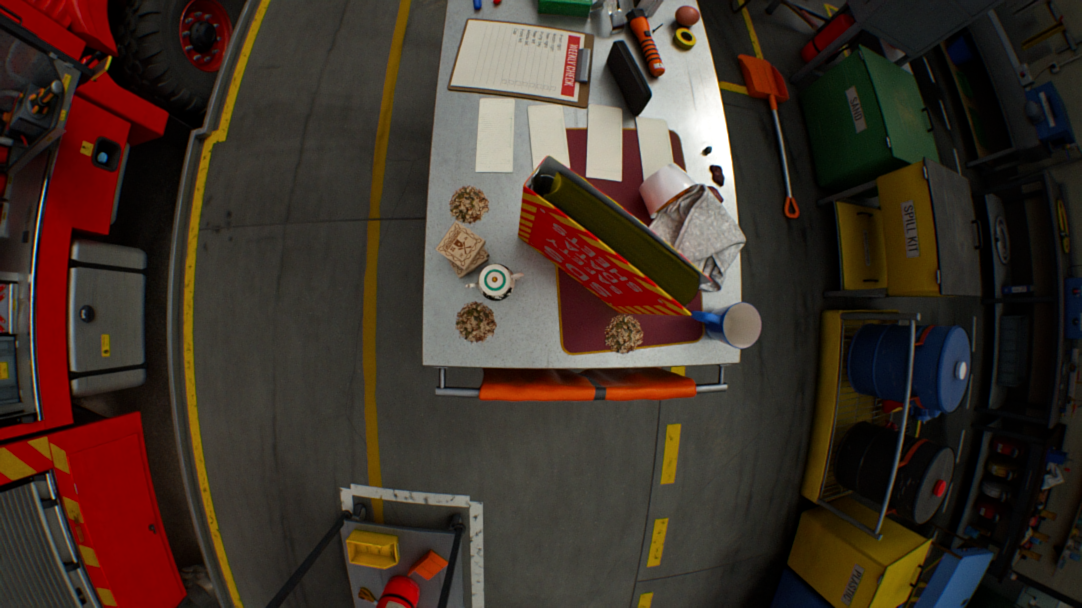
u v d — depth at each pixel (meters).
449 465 1.498
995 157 1.224
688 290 0.425
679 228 0.726
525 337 0.725
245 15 1.559
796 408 1.504
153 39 1.127
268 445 1.498
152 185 2.064
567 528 1.484
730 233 0.685
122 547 0.913
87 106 0.838
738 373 1.513
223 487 1.485
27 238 0.684
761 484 1.487
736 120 1.567
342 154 1.558
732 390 1.510
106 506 0.906
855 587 0.887
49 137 0.558
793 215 1.521
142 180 2.067
